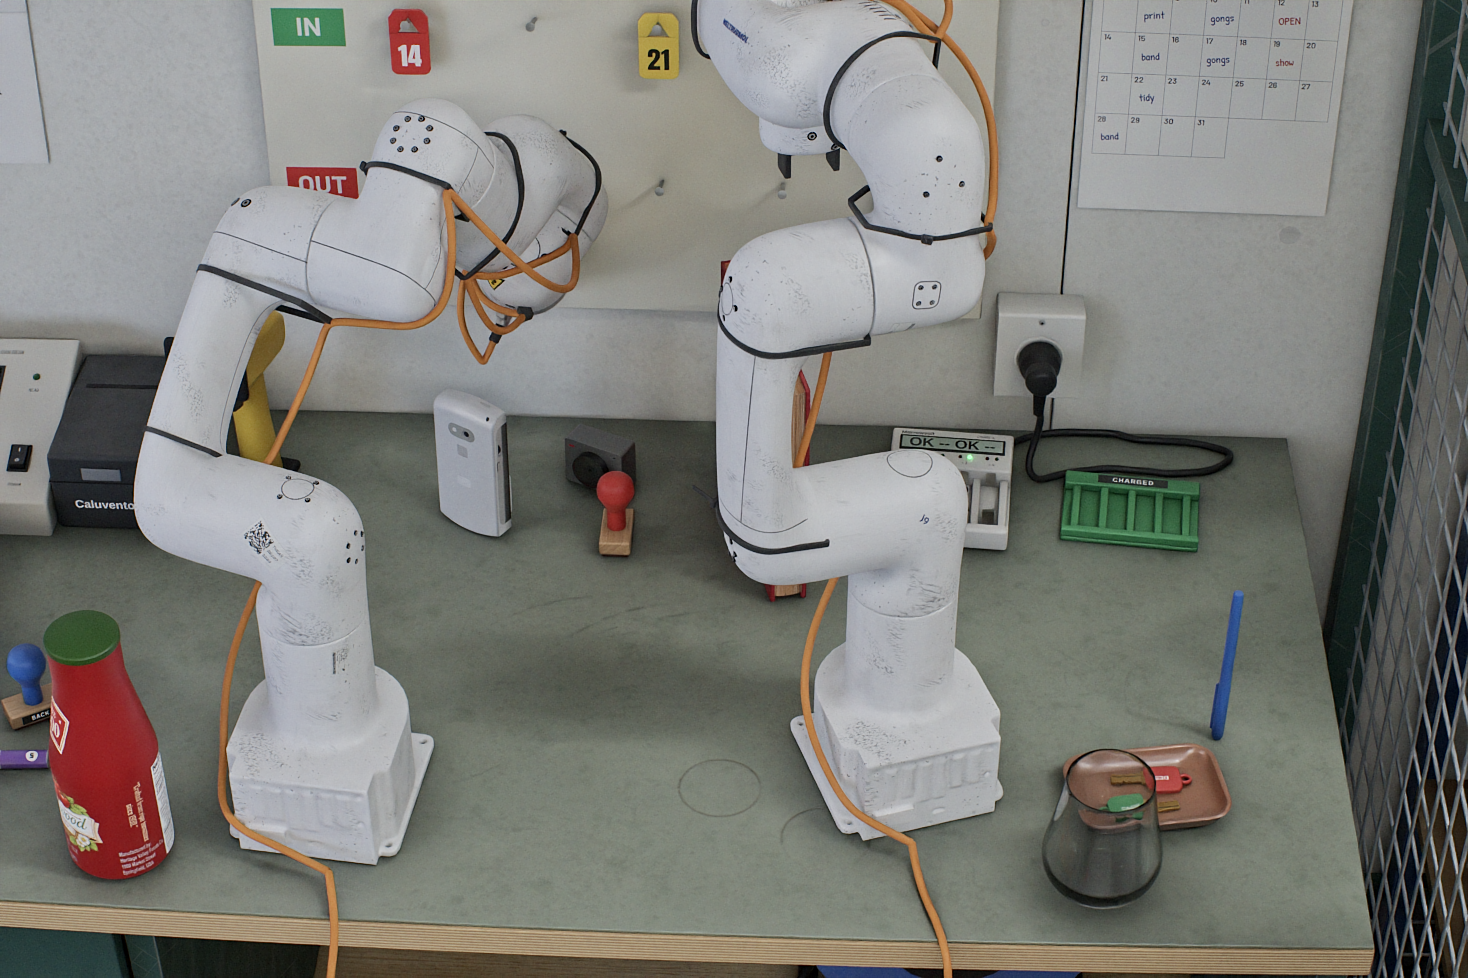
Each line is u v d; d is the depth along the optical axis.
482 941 1.986
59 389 2.370
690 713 2.155
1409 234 2.251
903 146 1.757
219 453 1.946
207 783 2.091
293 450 2.425
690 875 2.016
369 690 2.010
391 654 2.210
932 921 1.972
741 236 2.331
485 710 2.158
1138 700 2.165
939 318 1.829
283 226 1.953
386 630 2.233
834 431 2.446
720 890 2.004
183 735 2.133
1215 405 2.427
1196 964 1.967
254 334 1.996
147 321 2.429
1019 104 2.255
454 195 1.946
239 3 2.232
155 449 1.939
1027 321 2.339
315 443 2.433
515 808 2.071
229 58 2.264
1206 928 1.969
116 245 2.381
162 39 2.255
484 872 2.018
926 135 1.754
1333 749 2.117
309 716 1.991
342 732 2.006
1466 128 2.243
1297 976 2.094
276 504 1.907
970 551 2.313
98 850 1.983
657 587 2.276
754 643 2.221
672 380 2.440
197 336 1.953
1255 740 2.127
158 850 2.007
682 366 2.430
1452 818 2.062
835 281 1.787
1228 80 2.227
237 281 1.956
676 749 2.123
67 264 2.396
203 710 2.156
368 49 2.239
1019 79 2.241
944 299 1.814
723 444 1.874
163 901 1.991
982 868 2.020
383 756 2.004
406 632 2.231
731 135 2.272
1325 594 2.550
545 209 2.092
